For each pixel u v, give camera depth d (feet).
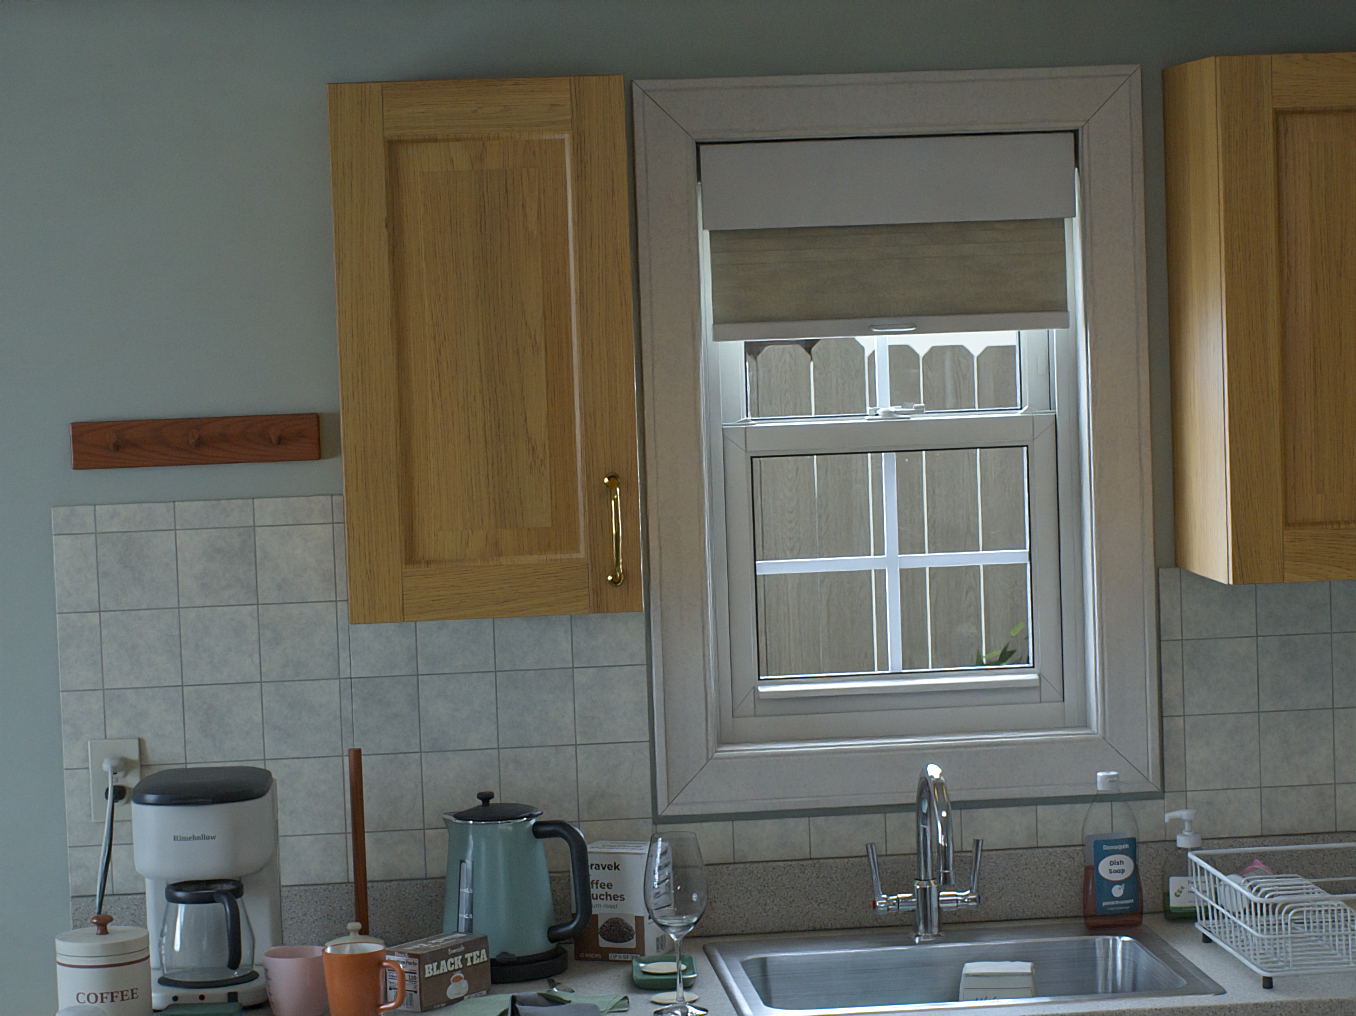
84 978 14.381
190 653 15.927
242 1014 14.556
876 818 16.266
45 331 15.803
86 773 15.919
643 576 16.122
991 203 16.174
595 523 15.025
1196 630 16.349
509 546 15.018
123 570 15.876
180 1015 14.386
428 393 14.931
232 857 14.843
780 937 16.109
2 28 15.701
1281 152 15.223
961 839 16.310
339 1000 14.470
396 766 16.046
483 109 14.870
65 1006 14.448
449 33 15.884
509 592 15.010
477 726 16.069
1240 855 16.393
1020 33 16.123
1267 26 16.226
